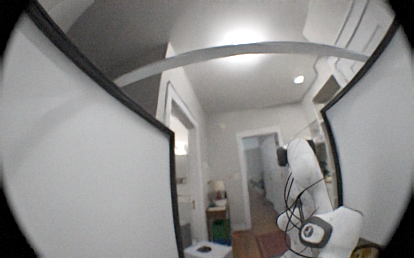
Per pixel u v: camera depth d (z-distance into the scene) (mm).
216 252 937
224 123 2964
